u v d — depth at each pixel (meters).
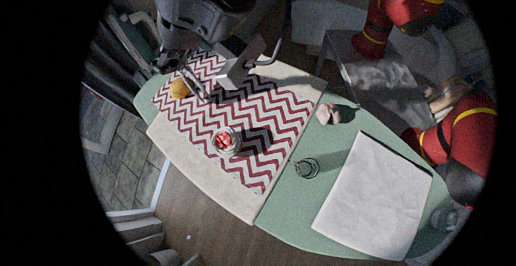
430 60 0.981
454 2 0.950
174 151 0.300
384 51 0.674
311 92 0.374
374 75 0.611
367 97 0.560
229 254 0.809
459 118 0.199
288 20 0.129
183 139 0.314
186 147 0.307
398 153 0.304
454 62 0.773
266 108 0.352
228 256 0.800
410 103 0.555
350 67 0.624
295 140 0.322
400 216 0.228
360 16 0.978
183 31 0.121
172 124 0.329
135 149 1.109
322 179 0.288
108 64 0.335
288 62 1.577
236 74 0.160
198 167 0.289
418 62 1.056
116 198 0.842
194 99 0.360
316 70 1.042
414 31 0.328
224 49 0.157
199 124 0.328
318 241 0.233
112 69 0.373
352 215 0.242
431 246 0.191
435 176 0.276
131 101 0.502
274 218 0.253
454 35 0.850
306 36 1.258
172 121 0.331
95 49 0.244
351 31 0.744
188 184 1.029
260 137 0.322
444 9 0.869
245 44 0.173
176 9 0.090
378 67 0.633
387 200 0.252
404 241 0.198
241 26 1.528
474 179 0.113
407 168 0.286
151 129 0.320
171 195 0.971
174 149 0.302
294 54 1.632
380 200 0.254
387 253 0.195
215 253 0.799
